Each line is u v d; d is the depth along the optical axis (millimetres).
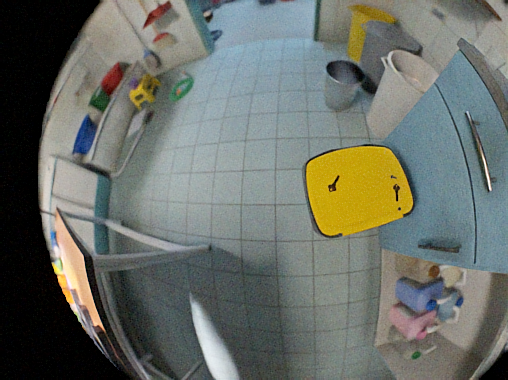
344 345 660
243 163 968
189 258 802
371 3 822
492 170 183
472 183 244
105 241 690
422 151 444
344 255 834
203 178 940
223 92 1126
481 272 353
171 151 992
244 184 934
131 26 477
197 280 766
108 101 723
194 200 902
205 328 663
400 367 319
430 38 590
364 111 1078
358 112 1074
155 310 643
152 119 1085
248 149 992
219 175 947
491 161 185
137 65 951
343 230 396
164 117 1082
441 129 343
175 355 506
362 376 540
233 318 709
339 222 409
